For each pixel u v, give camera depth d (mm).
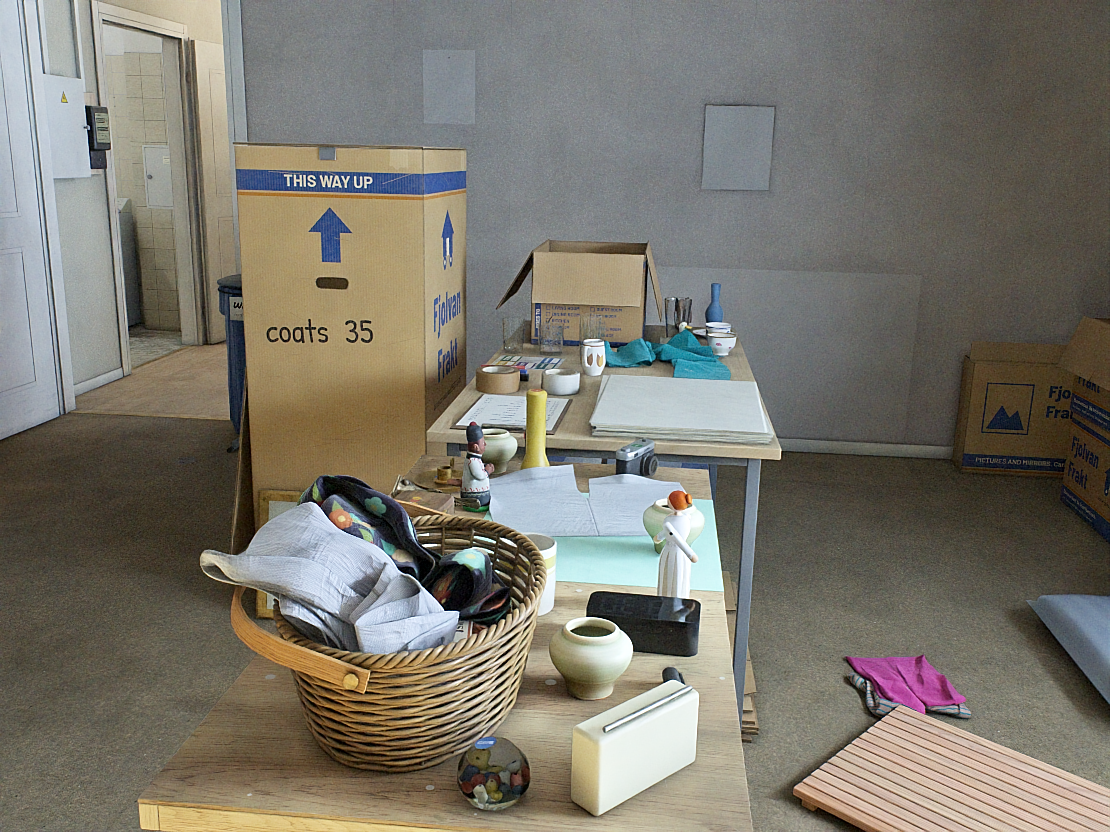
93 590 3179
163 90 7207
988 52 4350
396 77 4637
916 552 3633
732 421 2223
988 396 4476
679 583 1444
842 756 2322
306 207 2777
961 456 4569
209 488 4143
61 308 5166
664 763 1050
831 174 4536
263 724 1144
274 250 2815
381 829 990
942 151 4464
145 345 7044
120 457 4526
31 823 2092
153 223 7448
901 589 3317
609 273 3112
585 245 3565
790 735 2465
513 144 4652
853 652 2887
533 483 1963
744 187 4589
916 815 2128
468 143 4673
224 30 4655
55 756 2320
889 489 4320
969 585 3361
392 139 4705
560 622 1407
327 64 4656
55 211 5078
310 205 2774
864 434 4800
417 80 4630
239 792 1024
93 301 5742
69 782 2227
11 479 4202
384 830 990
